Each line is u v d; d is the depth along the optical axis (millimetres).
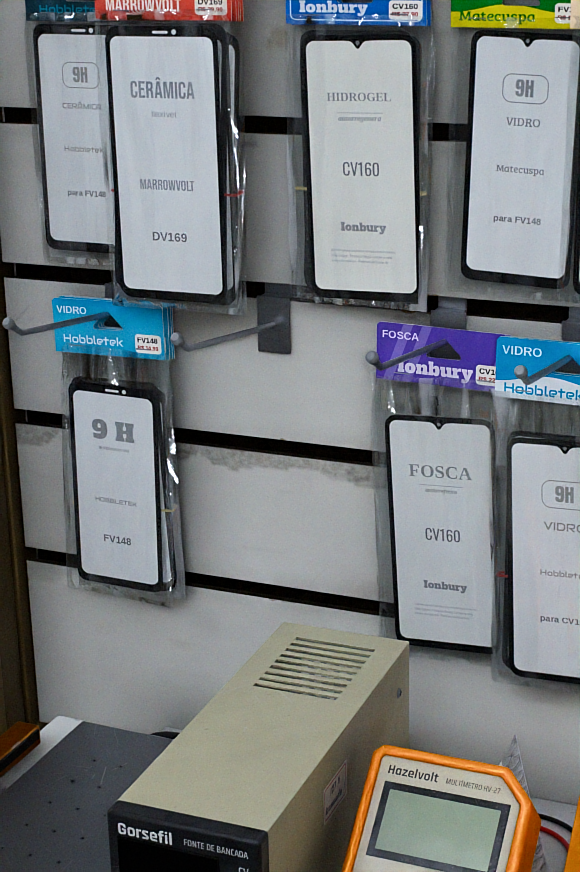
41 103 1025
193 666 1128
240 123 1006
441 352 980
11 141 1053
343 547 1052
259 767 801
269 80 971
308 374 1022
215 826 750
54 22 1014
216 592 1101
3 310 1096
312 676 891
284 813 766
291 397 1032
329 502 1045
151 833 759
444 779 817
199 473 1077
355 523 1043
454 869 793
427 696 1062
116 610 1139
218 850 747
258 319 1021
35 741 977
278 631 945
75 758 971
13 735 971
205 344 925
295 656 915
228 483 1070
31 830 898
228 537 1083
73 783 944
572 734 1030
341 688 877
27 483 1134
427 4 908
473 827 800
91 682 1167
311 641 951
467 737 1060
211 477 1074
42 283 1078
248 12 962
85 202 1035
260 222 1002
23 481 1135
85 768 960
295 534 1063
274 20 958
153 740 990
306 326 1012
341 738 833
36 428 1116
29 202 1062
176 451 1078
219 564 1093
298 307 1010
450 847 798
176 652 1130
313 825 807
